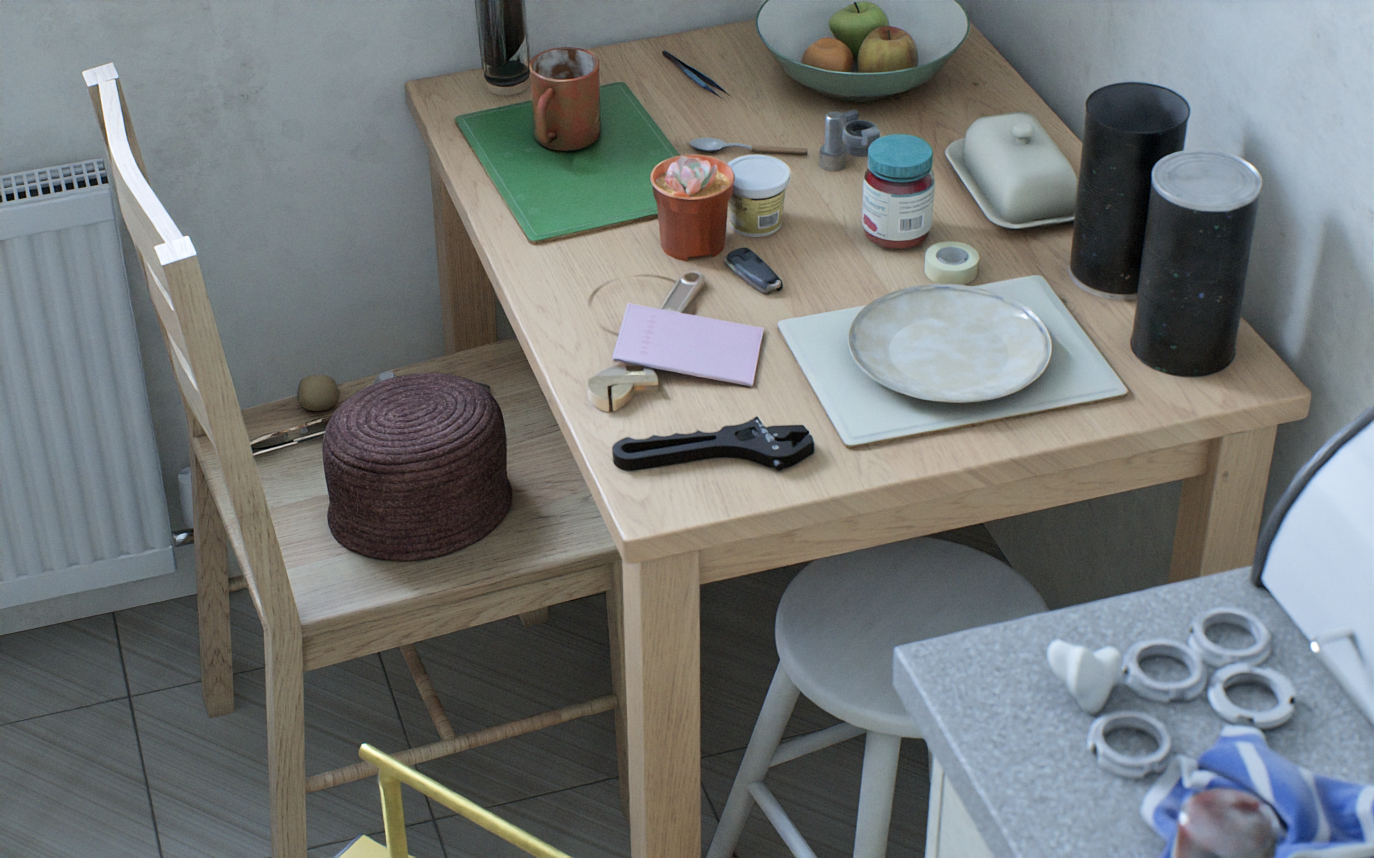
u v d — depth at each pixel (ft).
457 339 10.021
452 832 9.582
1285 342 7.903
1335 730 5.695
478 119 9.231
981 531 10.875
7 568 10.065
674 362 7.834
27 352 9.503
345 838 9.589
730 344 7.935
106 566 10.189
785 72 9.200
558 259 8.455
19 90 9.197
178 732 10.127
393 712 10.150
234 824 9.683
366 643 8.595
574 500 8.885
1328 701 5.774
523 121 9.199
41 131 9.320
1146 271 7.615
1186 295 7.523
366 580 8.589
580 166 8.910
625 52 9.637
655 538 7.221
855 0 9.553
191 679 10.386
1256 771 5.425
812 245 8.434
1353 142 7.264
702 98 9.306
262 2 9.247
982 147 8.583
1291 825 5.311
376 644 8.613
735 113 9.199
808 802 9.600
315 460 9.168
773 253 8.407
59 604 10.672
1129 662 5.867
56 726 10.199
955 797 6.180
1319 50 7.351
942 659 5.967
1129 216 7.867
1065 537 10.017
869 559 8.556
